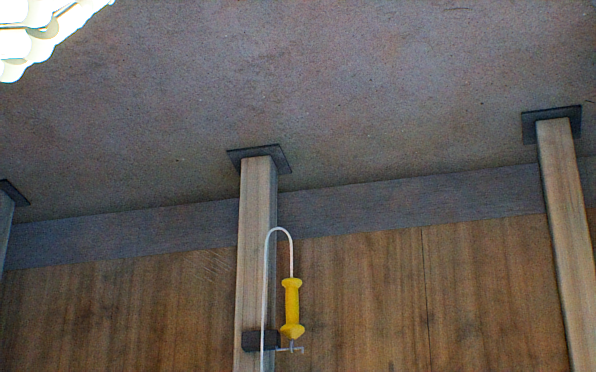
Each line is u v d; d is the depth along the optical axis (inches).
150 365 93.63
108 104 86.45
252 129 89.91
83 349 96.40
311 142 91.84
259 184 91.48
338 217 97.06
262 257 87.23
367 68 81.59
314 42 78.56
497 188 94.35
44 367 96.42
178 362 93.06
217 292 96.04
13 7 14.12
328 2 74.26
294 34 77.67
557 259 80.20
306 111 87.27
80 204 102.83
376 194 97.38
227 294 95.64
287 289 83.35
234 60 80.71
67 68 81.79
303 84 83.65
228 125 89.34
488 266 90.37
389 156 94.00
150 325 95.95
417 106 86.50
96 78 83.02
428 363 86.87
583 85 83.58
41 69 81.93
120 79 83.13
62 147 92.83
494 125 89.13
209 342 93.36
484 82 83.27
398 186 97.23
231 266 97.21
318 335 90.93
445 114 87.59
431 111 87.18
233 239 98.76
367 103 86.12
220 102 86.09
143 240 101.44
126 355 94.85
